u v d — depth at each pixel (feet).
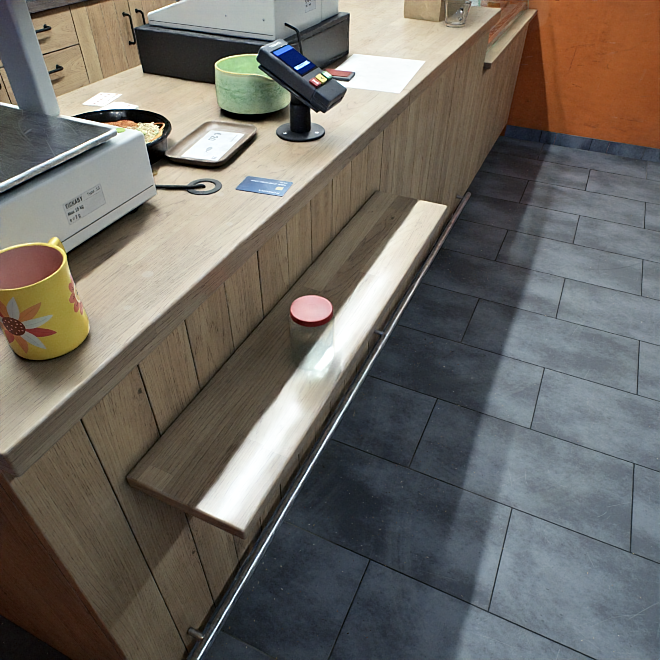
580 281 7.505
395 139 4.621
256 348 3.035
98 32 8.393
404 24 6.064
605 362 6.284
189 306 2.318
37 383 1.860
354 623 4.105
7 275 1.931
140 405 2.365
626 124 10.414
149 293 2.252
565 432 5.504
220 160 3.139
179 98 4.111
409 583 4.337
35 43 2.506
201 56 4.266
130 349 2.040
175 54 4.355
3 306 1.767
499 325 6.775
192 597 3.451
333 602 4.221
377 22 6.130
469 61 6.401
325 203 3.619
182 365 2.581
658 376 6.118
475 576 4.383
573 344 6.516
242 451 2.503
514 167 10.318
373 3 6.962
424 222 4.116
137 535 2.642
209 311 2.664
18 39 2.446
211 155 3.269
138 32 4.379
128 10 8.793
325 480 5.054
